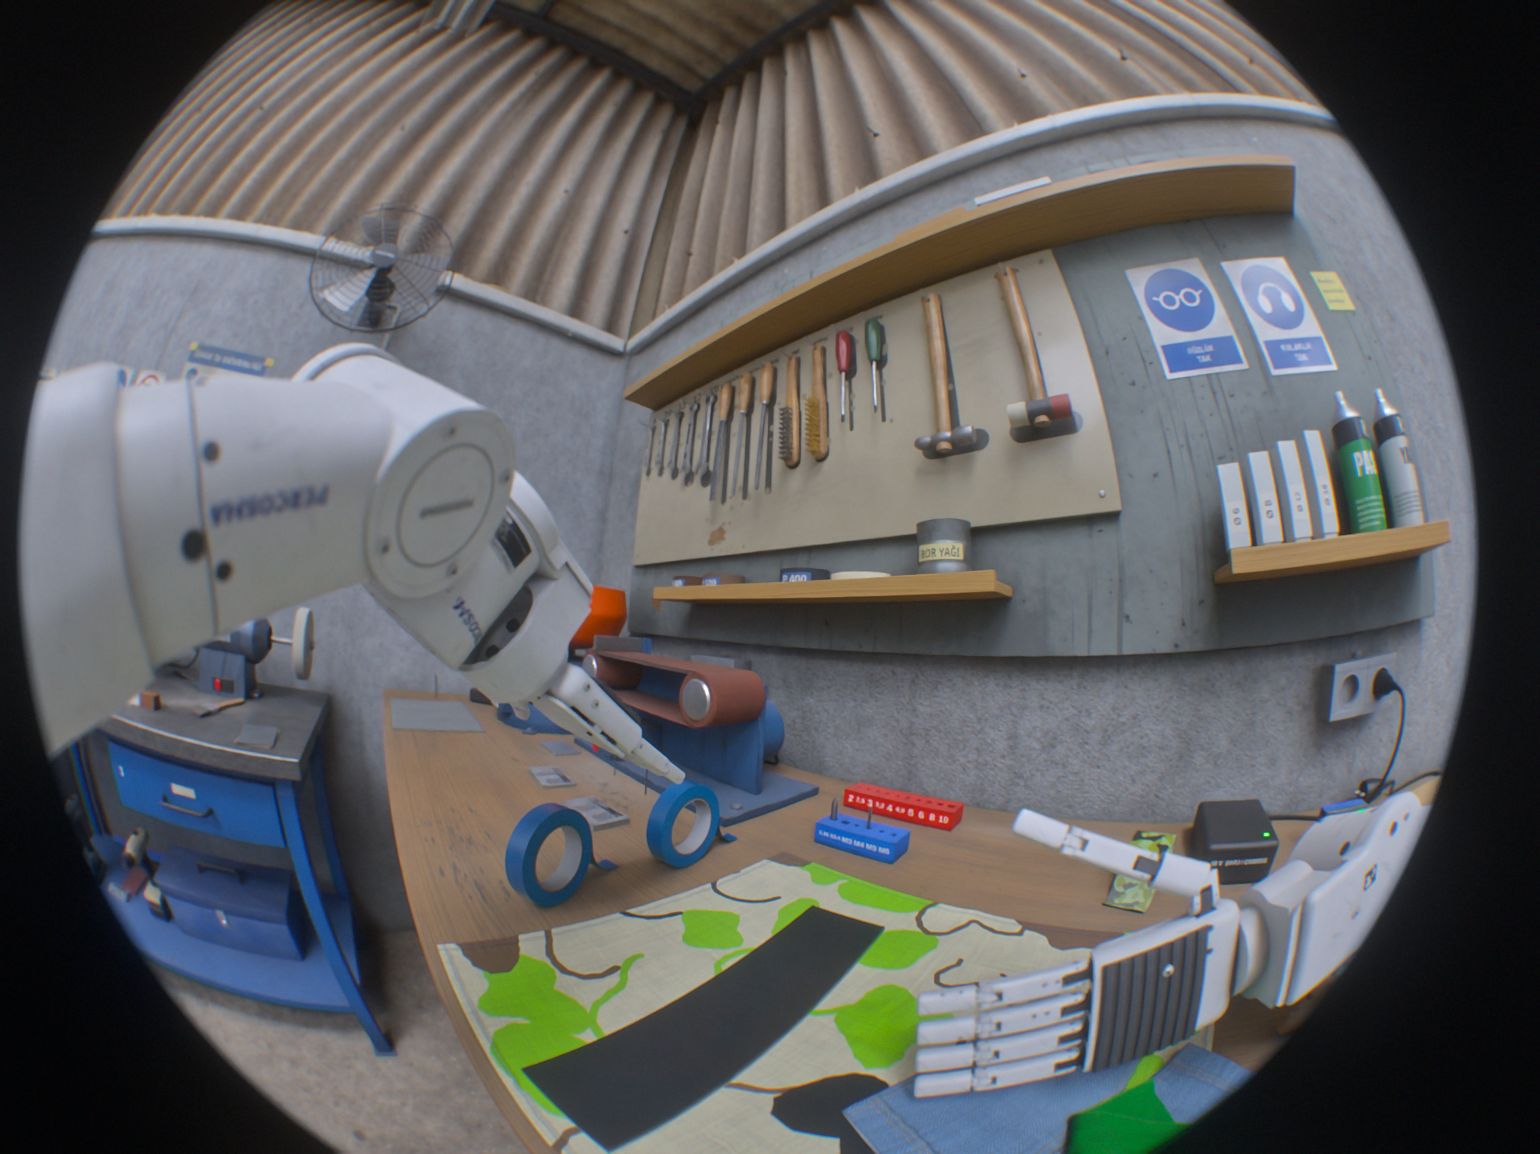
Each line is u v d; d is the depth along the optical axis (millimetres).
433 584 151
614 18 1256
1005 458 593
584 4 1094
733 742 681
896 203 845
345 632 925
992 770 574
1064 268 535
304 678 683
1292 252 192
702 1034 165
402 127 877
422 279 928
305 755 485
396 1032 380
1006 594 546
